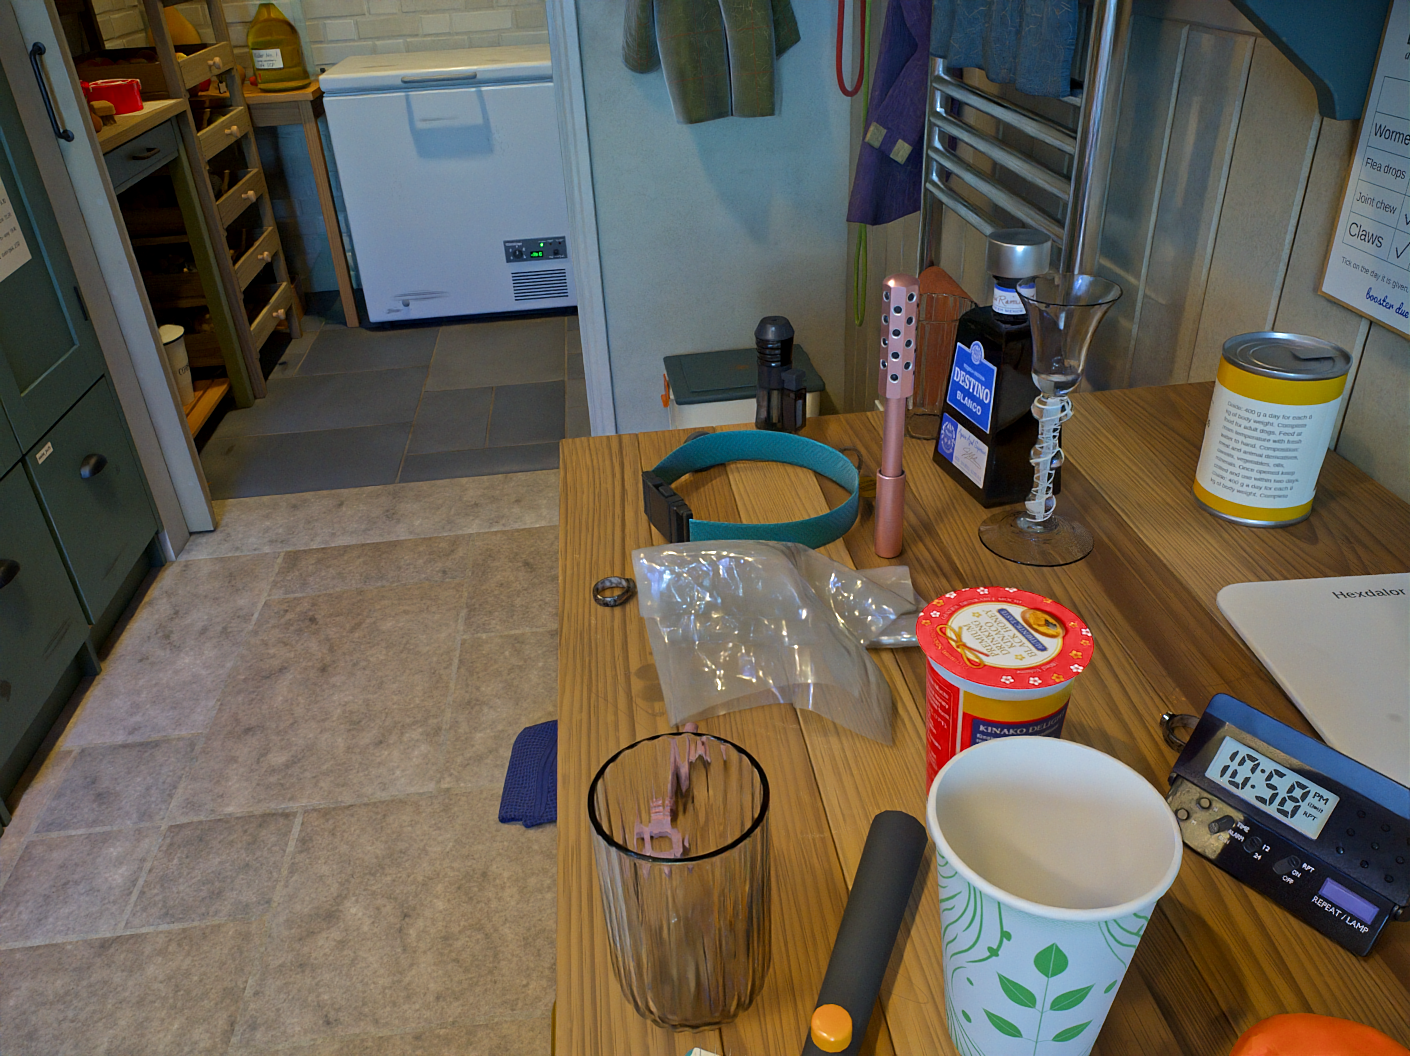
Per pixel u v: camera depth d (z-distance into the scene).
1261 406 0.670
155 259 3.535
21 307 1.951
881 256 2.022
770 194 2.224
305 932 1.566
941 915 0.375
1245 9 0.697
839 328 2.389
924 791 0.516
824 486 0.785
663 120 2.128
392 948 1.535
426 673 2.086
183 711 2.022
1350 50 0.708
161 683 2.100
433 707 1.996
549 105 3.491
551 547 2.473
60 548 2.007
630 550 0.721
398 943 1.541
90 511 2.121
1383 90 0.706
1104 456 0.804
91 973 1.523
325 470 2.876
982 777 0.387
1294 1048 0.343
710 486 0.794
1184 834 0.475
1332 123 0.769
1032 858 0.405
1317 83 0.728
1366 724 0.515
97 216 2.215
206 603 2.340
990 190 1.170
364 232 3.631
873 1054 0.401
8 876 1.689
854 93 1.895
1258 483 0.692
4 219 1.922
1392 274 0.715
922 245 1.432
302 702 2.028
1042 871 0.406
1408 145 0.690
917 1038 0.405
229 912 1.605
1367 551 0.677
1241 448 0.689
